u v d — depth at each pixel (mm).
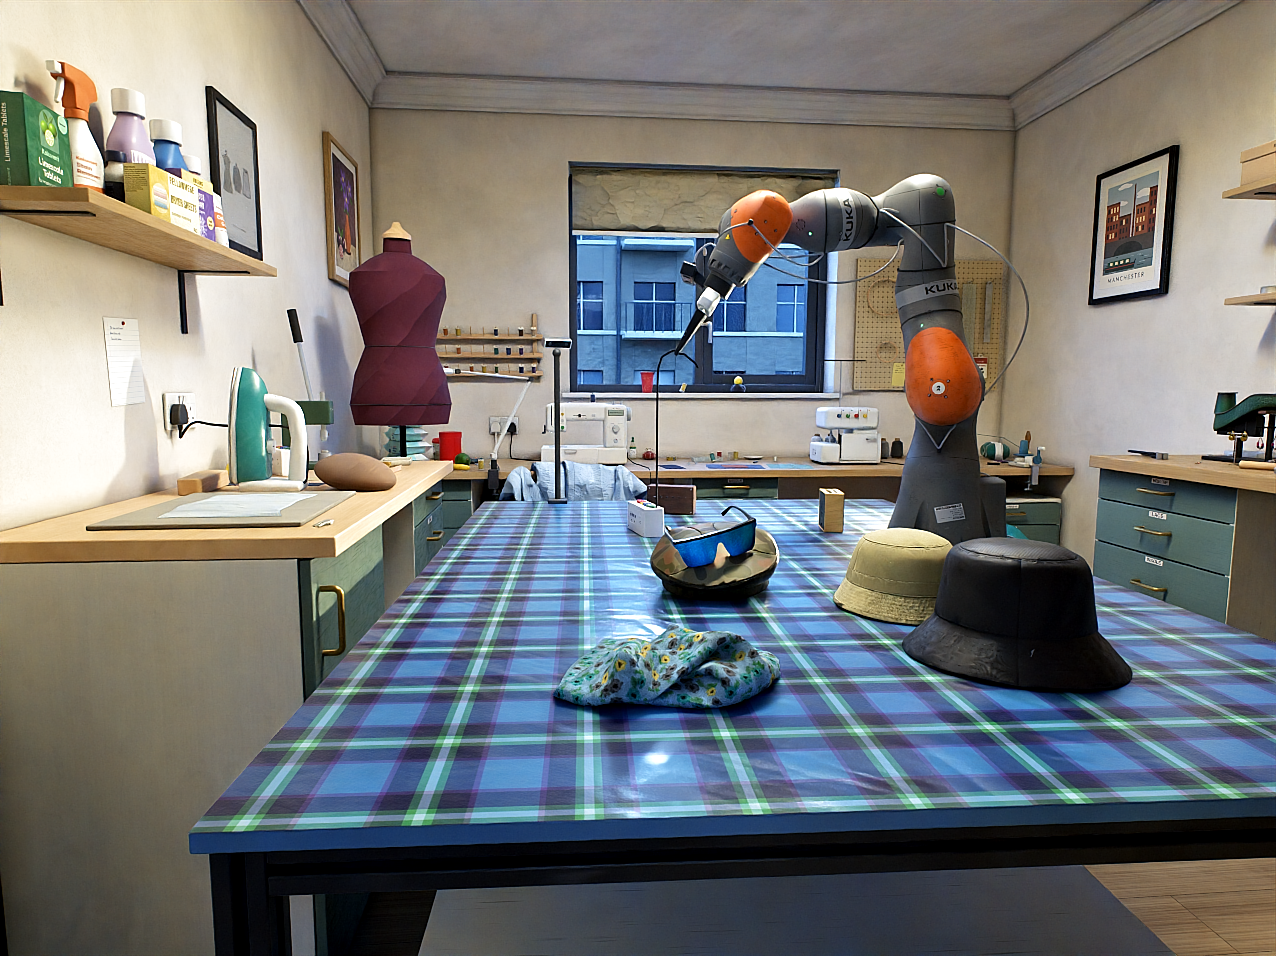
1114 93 3359
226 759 1263
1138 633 1149
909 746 781
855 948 1236
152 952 1288
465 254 3898
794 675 975
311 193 2896
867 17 3123
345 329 3338
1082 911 1326
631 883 1397
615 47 3404
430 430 3978
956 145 4067
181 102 1906
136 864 1269
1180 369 3012
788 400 4135
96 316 1551
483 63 3575
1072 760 753
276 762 744
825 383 4276
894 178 4056
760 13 3093
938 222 1705
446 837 639
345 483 1759
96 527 1285
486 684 942
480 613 1241
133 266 1687
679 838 663
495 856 665
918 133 4041
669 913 1318
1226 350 2803
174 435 1859
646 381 4094
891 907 1335
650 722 836
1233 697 909
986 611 985
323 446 3018
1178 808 680
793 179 4026
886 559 1229
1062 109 3707
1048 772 729
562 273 3952
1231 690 931
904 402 4195
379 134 3797
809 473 3519
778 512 2281
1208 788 700
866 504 2447
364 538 1581
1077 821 675
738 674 878
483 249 3903
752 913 1318
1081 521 3593
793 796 684
